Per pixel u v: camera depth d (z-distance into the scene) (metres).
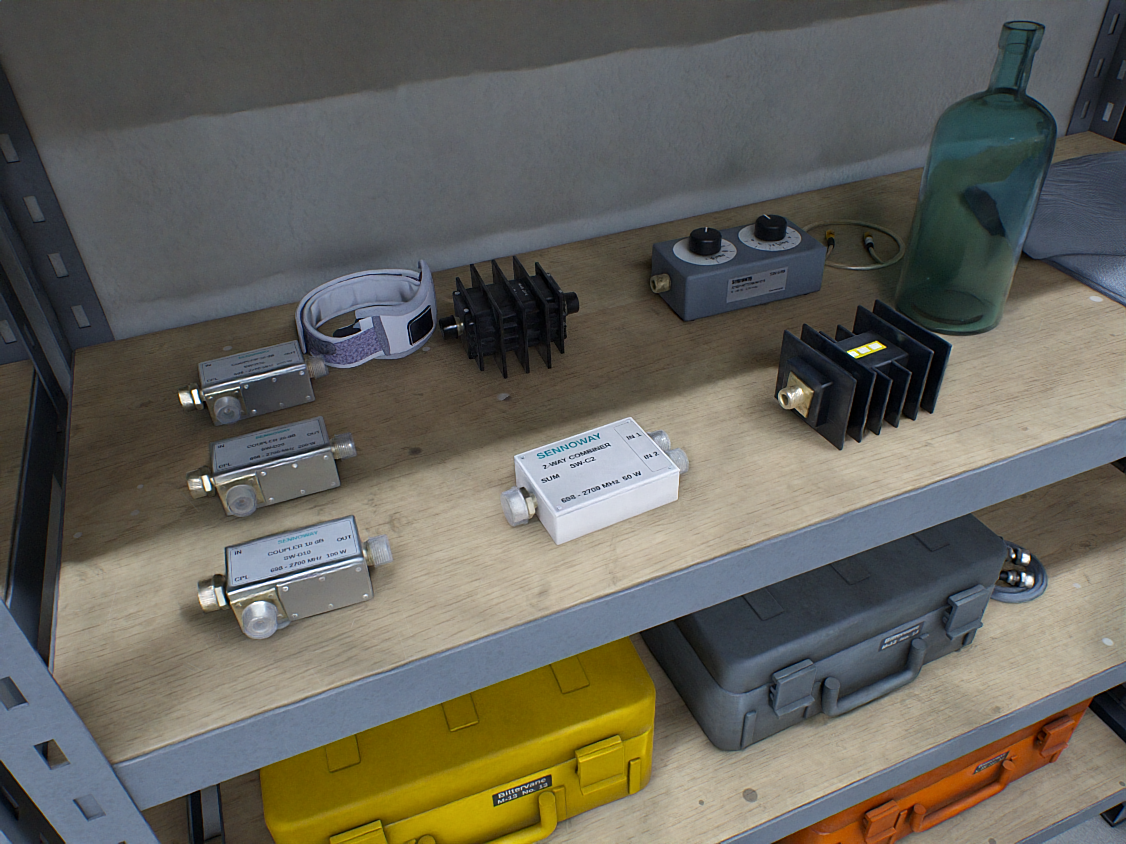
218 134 0.724
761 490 0.598
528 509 0.567
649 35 0.819
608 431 0.610
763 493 0.596
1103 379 0.686
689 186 0.931
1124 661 0.953
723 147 0.920
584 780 0.764
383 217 0.820
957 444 0.630
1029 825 1.213
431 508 0.595
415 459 0.636
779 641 0.804
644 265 0.860
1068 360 0.708
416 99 0.770
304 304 0.765
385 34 0.730
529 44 0.781
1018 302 0.782
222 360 0.682
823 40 0.893
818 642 0.815
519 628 0.514
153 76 0.683
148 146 0.709
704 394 0.688
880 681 0.899
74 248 0.728
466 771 0.718
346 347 0.709
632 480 0.569
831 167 0.990
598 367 0.722
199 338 0.779
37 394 0.724
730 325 0.767
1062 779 1.265
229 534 0.581
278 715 0.476
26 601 0.571
